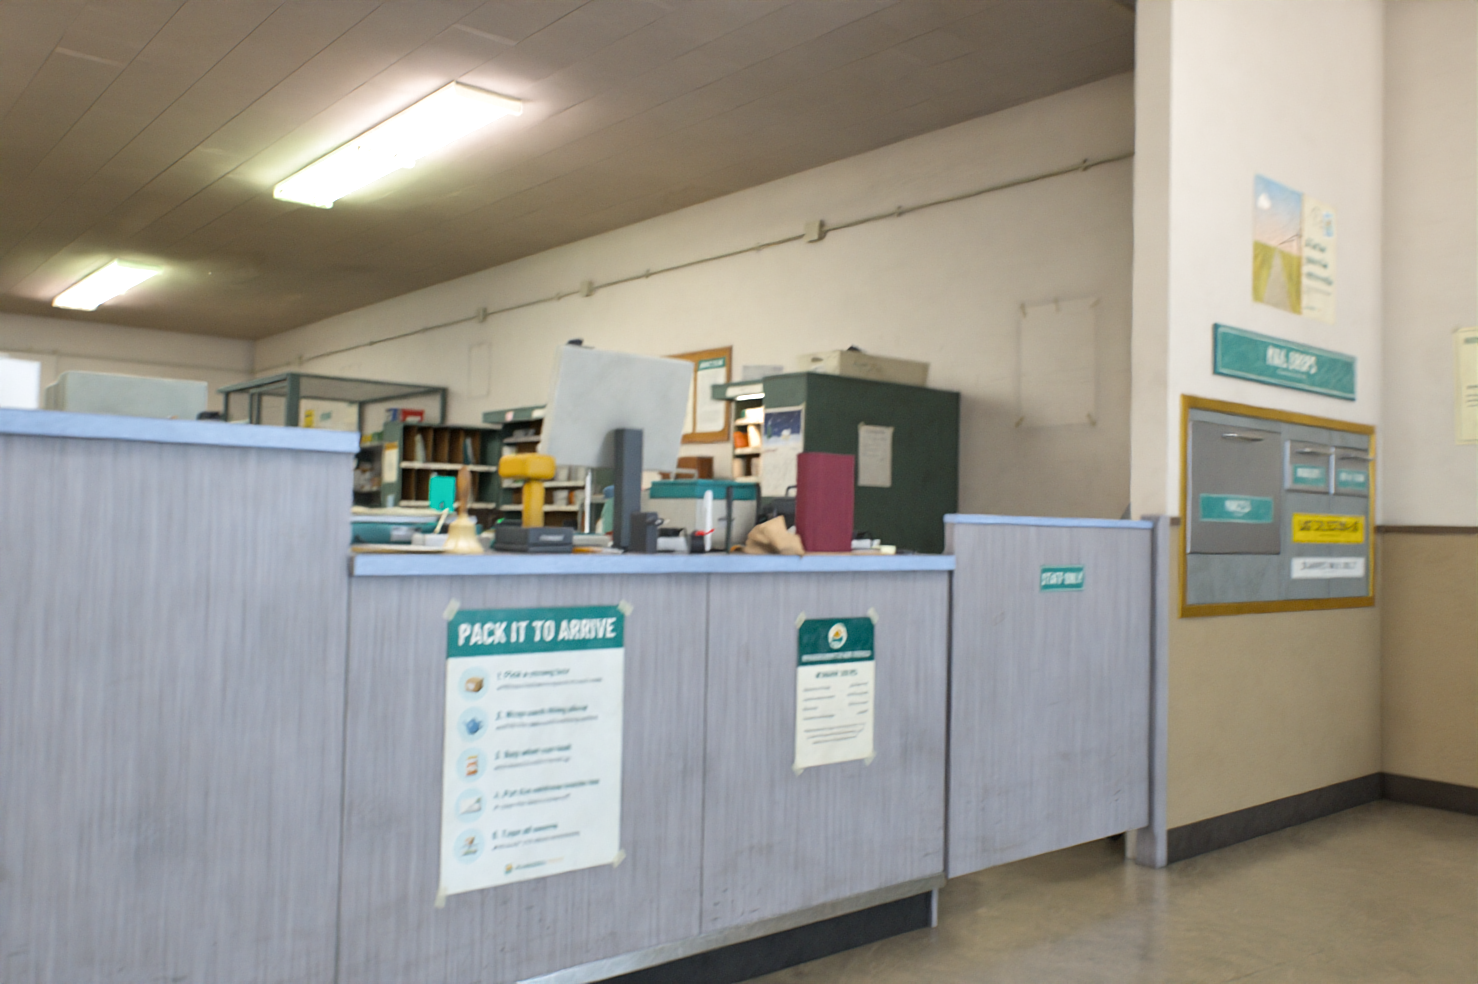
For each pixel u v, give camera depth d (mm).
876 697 2754
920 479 5848
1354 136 4374
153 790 1762
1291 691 4011
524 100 5934
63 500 1691
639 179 7255
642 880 2326
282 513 1888
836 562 2650
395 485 8642
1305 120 4123
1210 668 3672
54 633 1682
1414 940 2882
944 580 2912
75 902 1695
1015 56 5244
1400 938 2894
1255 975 2629
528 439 8852
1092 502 5443
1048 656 3160
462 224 8465
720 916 2450
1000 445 5851
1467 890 3305
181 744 1788
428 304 10784
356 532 2280
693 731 2410
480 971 2100
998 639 3025
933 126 6181
